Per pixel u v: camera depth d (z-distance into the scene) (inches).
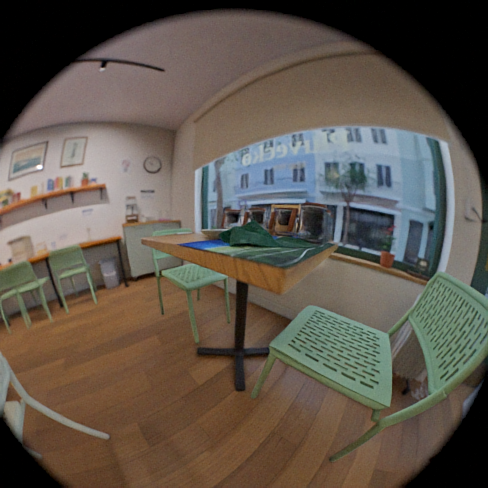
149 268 79.89
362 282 28.71
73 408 10.30
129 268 77.69
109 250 70.61
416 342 12.90
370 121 11.40
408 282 18.99
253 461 10.72
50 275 34.60
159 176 78.46
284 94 21.04
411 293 18.53
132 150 57.28
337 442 10.50
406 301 19.76
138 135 54.39
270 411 19.59
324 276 36.49
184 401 21.12
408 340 14.84
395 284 21.86
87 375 19.35
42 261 36.81
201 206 75.00
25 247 23.35
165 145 70.76
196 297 62.38
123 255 78.59
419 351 12.24
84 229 54.73
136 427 13.51
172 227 83.58
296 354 14.22
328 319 20.37
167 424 15.89
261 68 18.10
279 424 16.82
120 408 15.86
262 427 16.64
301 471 7.60
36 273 34.22
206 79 26.06
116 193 62.59
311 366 12.34
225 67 19.15
